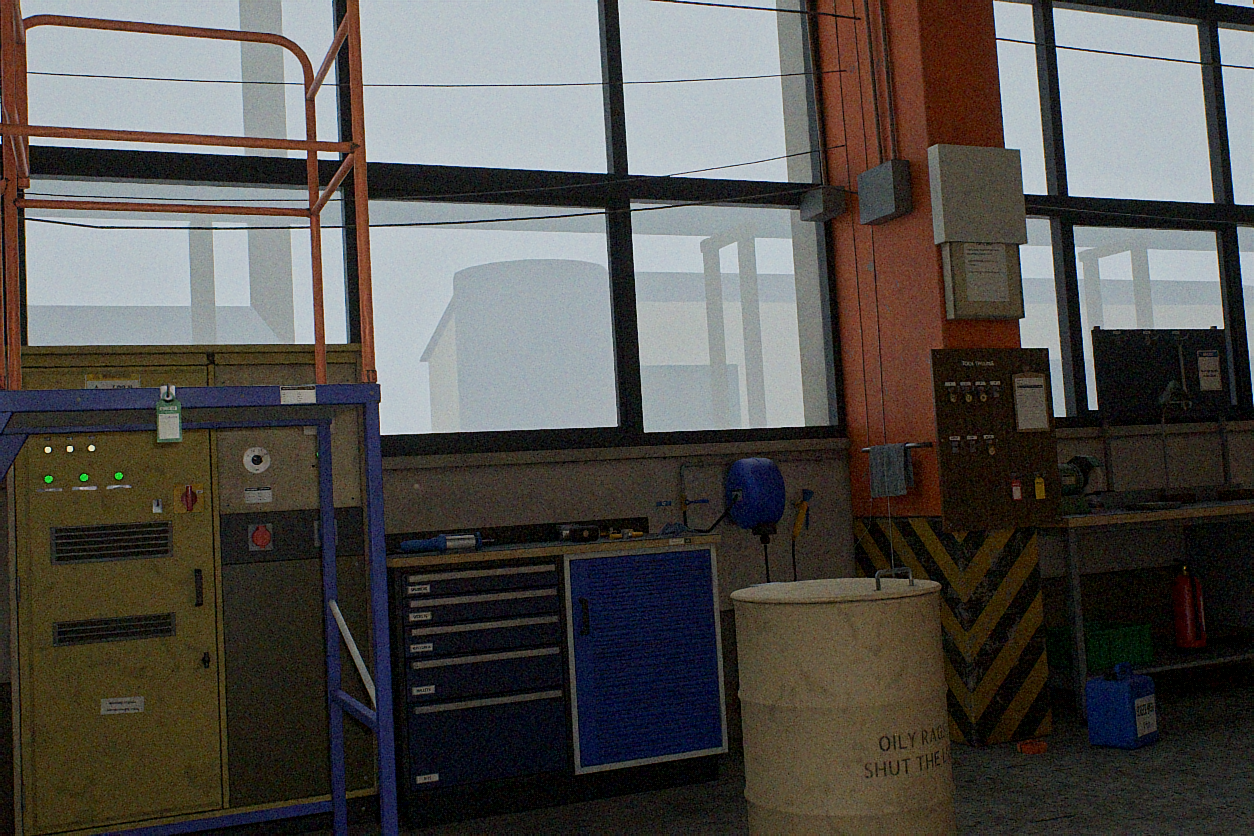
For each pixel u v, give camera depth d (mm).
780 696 3166
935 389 5073
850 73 5708
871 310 5605
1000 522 5139
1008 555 5163
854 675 3097
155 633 4147
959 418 5106
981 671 5061
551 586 4489
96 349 4145
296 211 3203
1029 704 5137
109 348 4160
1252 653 5880
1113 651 5712
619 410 5415
